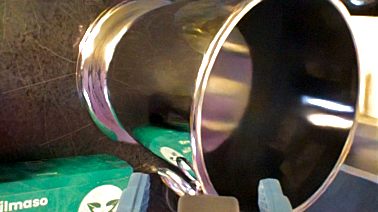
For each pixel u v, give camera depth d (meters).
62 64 0.515
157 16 0.445
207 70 0.327
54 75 0.512
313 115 0.486
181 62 0.362
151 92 0.392
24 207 0.457
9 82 0.484
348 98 0.457
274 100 0.525
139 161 0.602
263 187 0.264
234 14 0.333
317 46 0.464
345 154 0.452
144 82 0.404
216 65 0.585
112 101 0.478
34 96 0.503
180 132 0.359
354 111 0.452
